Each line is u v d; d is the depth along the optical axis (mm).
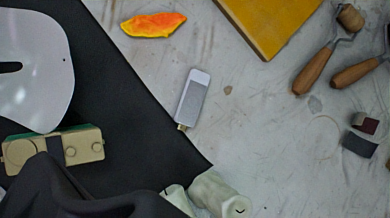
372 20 728
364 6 719
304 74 651
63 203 114
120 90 560
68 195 125
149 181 584
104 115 553
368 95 735
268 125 657
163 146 589
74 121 539
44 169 165
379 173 756
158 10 575
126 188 572
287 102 668
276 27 634
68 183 149
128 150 569
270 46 632
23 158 440
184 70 596
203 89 596
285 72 663
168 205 92
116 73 557
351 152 727
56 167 163
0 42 496
